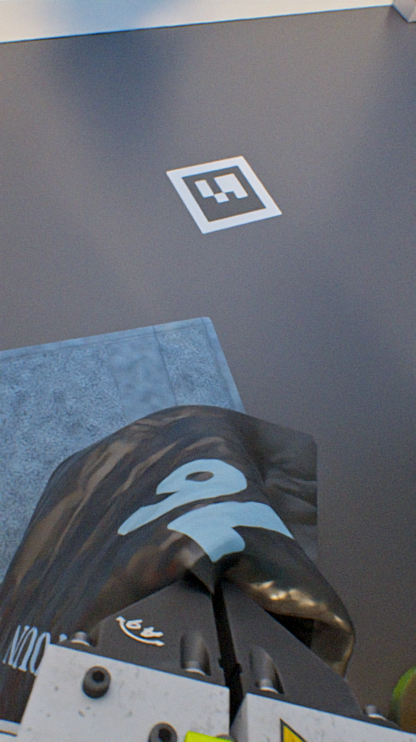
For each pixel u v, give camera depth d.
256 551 0.210
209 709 0.136
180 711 0.133
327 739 0.138
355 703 0.155
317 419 0.425
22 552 0.293
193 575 0.195
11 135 0.527
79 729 0.123
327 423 0.425
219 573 0.200
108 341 0.427
